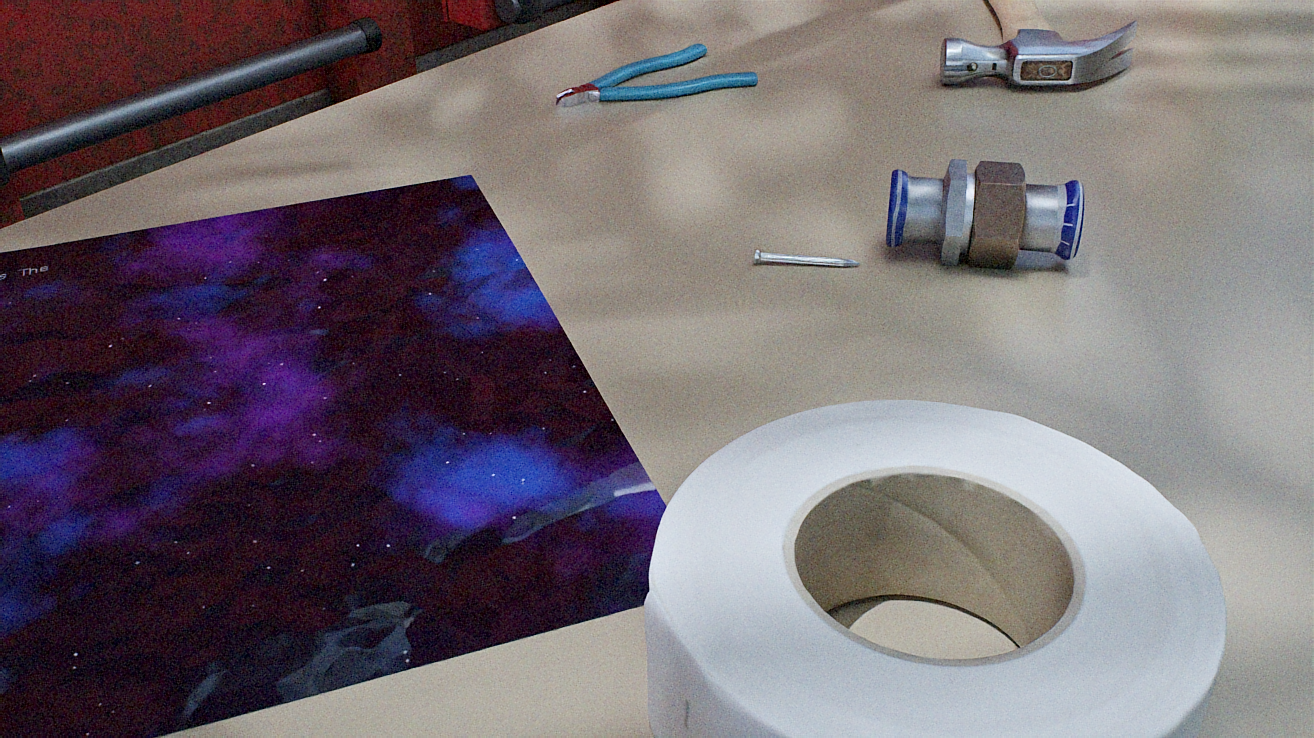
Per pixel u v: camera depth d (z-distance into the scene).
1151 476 0.469
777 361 0.539
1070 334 0.553
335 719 0.379
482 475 0.476
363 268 0.614
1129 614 0.335
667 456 0.485
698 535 0.363
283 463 0.484
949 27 0.901
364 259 0.621
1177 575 0.346
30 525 0.455
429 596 0.422
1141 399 0.511
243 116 1.083
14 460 0.488
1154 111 0.765
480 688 0.388
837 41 0.880
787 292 0.588
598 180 0.695
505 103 0.793
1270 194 0.667
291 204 0.675
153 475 0.479
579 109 0.782
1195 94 0.788
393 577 0.430
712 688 0.317
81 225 0.660
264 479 0.476
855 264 0.607
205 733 0.375
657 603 0.341
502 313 0.575
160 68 1.010
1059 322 0.562
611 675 0.392
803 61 0.847
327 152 0.734
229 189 0.694
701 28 0.908
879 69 0.832
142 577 0.431
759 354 0.544
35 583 0.430
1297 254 0.611
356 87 1.110
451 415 0.509
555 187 0.688
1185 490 0.462
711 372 0.533
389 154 0.730
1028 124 0.751
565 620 0.411
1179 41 0.870
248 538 0.448
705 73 0.831
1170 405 0.507
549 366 0.538
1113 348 0.543
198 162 0.726
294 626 0.411
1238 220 0.642
